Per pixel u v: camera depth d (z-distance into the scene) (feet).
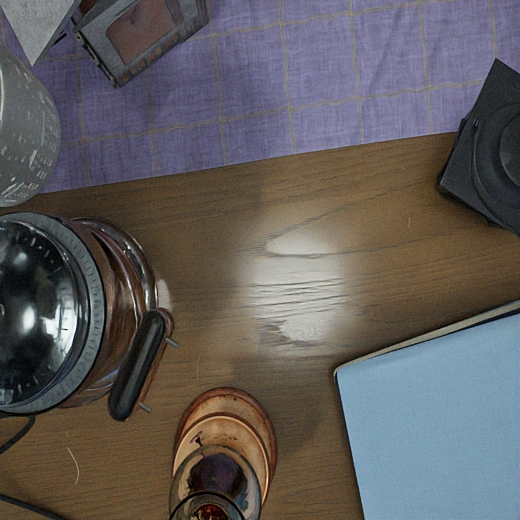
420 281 2.457
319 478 2.447
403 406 2.221
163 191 2.461
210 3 2.467
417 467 2.218
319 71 2.464
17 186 2.247
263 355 2.453
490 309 2.455
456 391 2.220
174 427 2.449
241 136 2.461
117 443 2.448
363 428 2.223
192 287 2.456
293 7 2.467
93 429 2.449
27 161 2.187
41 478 2.446
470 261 2.458
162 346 2.055
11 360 1.632
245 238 2.459
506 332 2.223
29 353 1.636
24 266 1.647
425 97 2.463
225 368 2.452
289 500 2.446
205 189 2.461
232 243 2.458
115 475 2.447
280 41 2.465
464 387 2.220
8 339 1.627
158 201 2.460
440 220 2.460
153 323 1.995
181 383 2.451
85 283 1.779
